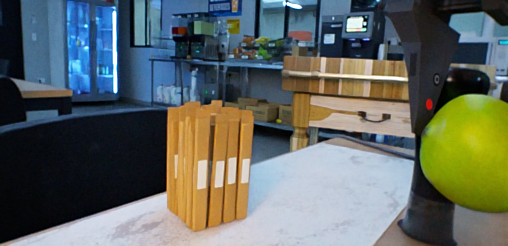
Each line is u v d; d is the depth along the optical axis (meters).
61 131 0.442
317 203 0.377
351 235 0.307
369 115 1.596
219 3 5.811
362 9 3.907
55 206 0.431
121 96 8.028
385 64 1.498
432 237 0.301
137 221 0.310
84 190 0.469
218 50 5.931
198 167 0.286
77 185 0.460
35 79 6.671
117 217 0.315
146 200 0.357
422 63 0.243
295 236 0.299
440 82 0.254
